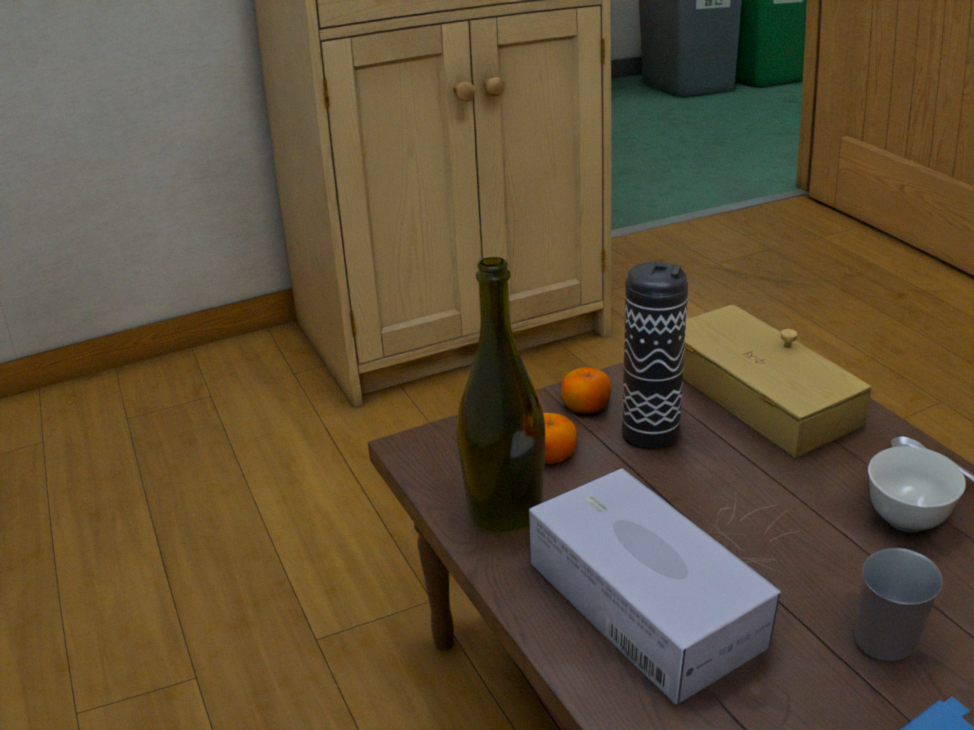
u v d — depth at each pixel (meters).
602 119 1.836
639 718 0.787
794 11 3.845
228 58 1.885
